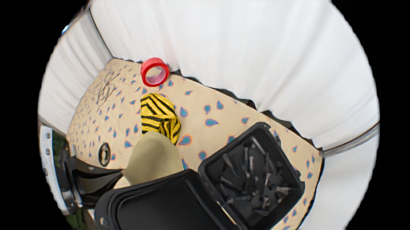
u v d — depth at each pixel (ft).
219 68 0.978
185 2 0.459
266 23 0.402
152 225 0.232
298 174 0.672
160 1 0.474
